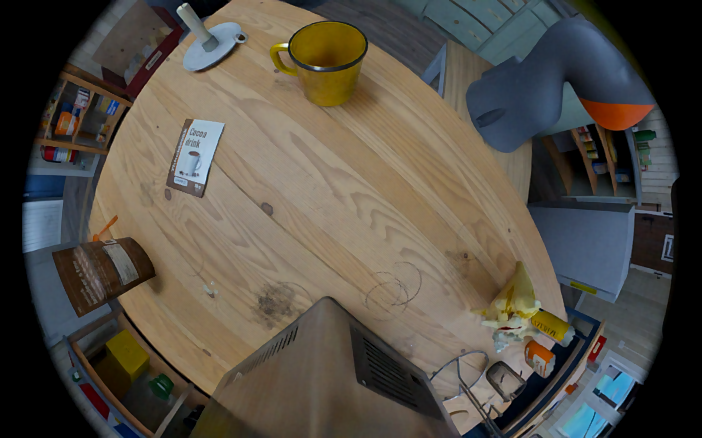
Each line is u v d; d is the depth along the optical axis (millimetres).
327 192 250
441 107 252
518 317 191
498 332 222
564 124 694
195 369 256
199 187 227
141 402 507
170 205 227
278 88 228
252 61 218
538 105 238
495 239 281
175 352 248
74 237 684
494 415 803
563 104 597
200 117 219
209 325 251
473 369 313
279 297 257
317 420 76
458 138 259
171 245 233
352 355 169
